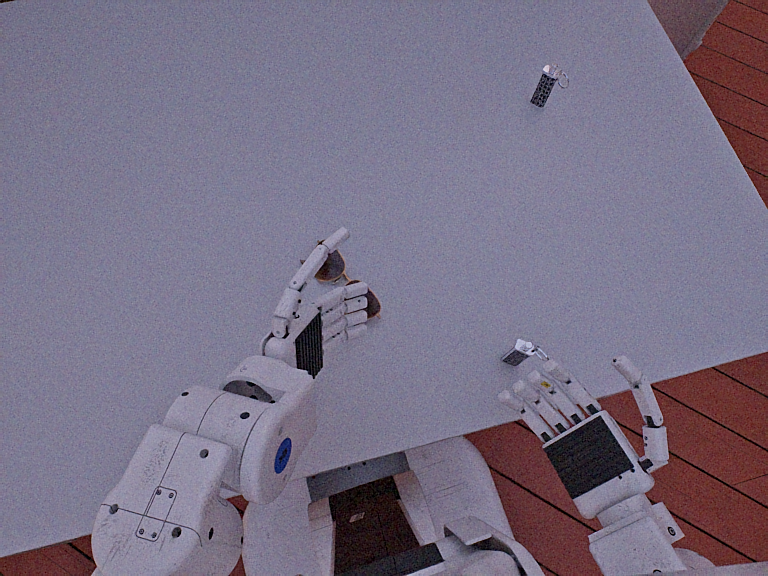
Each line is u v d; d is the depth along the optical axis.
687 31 1.645
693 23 1.617
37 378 0.665
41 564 1.294
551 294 0.713
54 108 0.808
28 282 0.709
